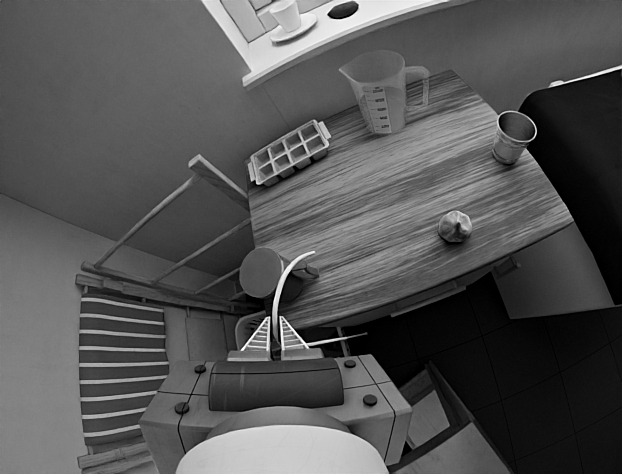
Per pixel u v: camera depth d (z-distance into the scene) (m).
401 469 0.318
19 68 0.228
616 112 0.286
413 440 0.750
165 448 0.068
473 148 0.421
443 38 0.424
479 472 0.263
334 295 0.442
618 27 0.308
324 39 0.389
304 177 0.559
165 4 0.271
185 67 0.389
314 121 0.559
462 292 1.083
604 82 0.309
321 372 0.095
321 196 0.524
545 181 0.341
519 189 0.361
